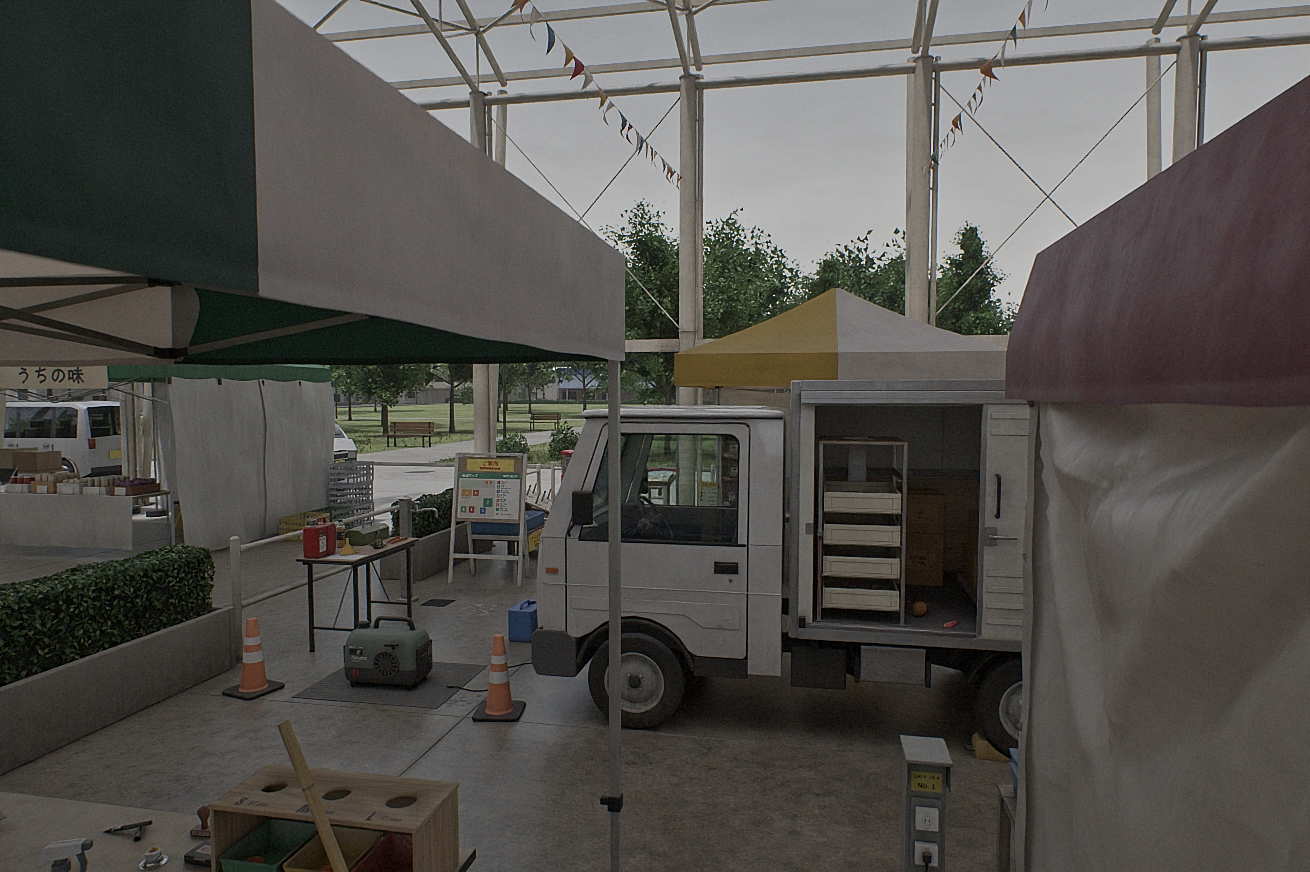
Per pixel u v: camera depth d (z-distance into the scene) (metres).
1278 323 0.899
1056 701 2.009
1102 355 1.458
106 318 2.624
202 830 2.046
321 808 1.549
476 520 7.762
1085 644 1.703
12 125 0.549
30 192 0.564
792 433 4.080
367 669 4.938
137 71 0.654
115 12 0.630
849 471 4.665
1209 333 1.059
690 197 10.978
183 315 2.553
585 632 4.380
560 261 1.703
